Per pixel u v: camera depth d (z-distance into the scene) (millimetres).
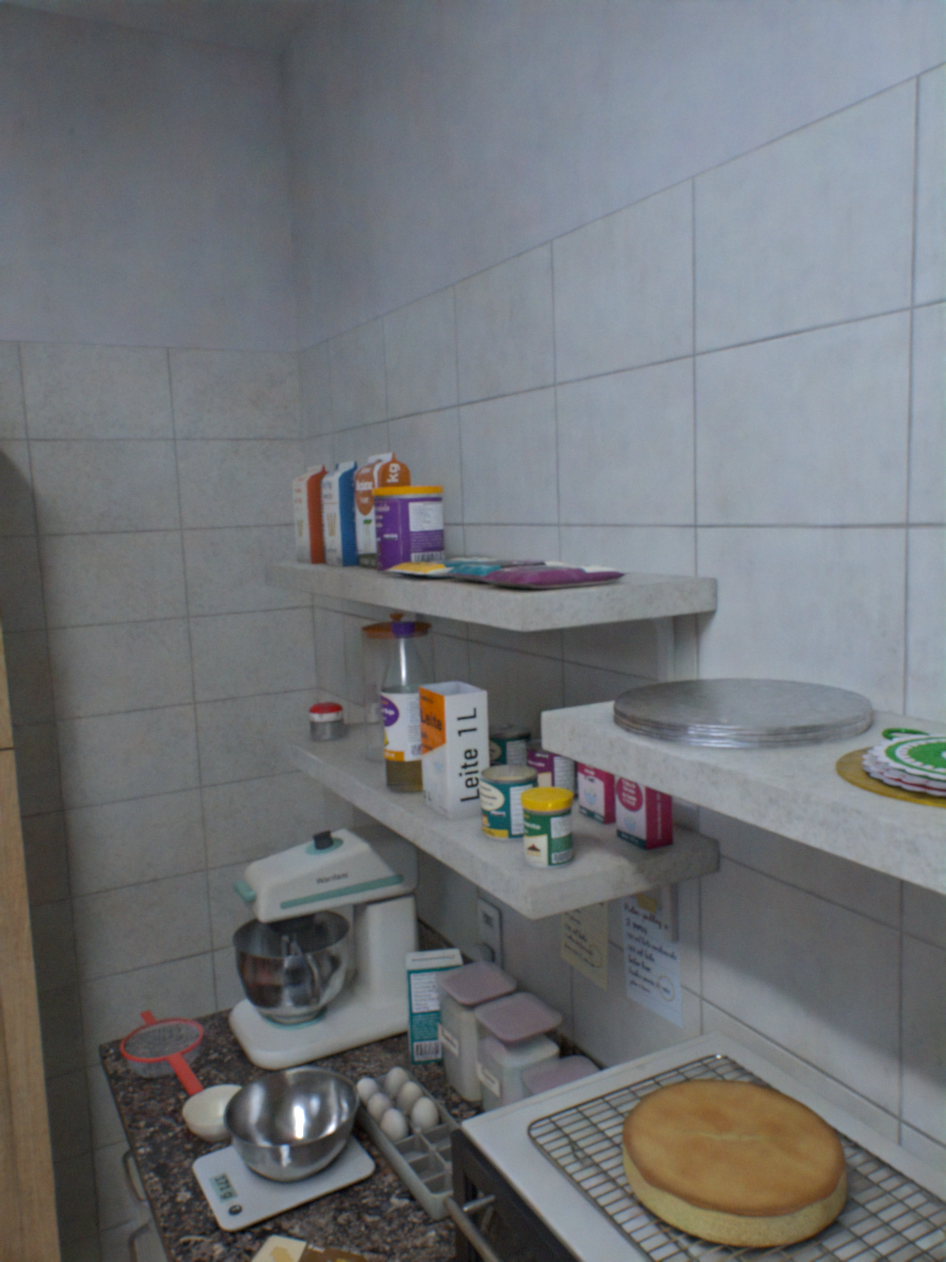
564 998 1605
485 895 1811
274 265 2355
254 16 2136
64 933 2273
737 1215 838
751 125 1095
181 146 2235
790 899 1149
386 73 1851
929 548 949
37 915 2242
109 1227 2385
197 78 2238
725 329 1154
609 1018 1498
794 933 1149
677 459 1247
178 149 2232
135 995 2361
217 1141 1543
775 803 774
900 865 678
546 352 1477
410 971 1709
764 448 1119
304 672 2481
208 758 2389
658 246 1241
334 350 2195
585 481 1422
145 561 2278
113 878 2312
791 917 1151
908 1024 1023
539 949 1660
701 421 1203
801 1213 842
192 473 2309
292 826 2505
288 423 2404
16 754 2190
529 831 1172
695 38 1157
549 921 1623
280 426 2395
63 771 2238
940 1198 893
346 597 1523
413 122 1777
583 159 1360
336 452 2242
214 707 2384
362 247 2018
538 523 1540
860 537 1016
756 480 1134
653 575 1270
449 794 1357
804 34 1023
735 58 1106
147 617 2292
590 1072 1542
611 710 1057
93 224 2165
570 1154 966
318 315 2262
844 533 1033
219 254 2294
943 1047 989
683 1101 988
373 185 1945
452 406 1746
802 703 966
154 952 2372
